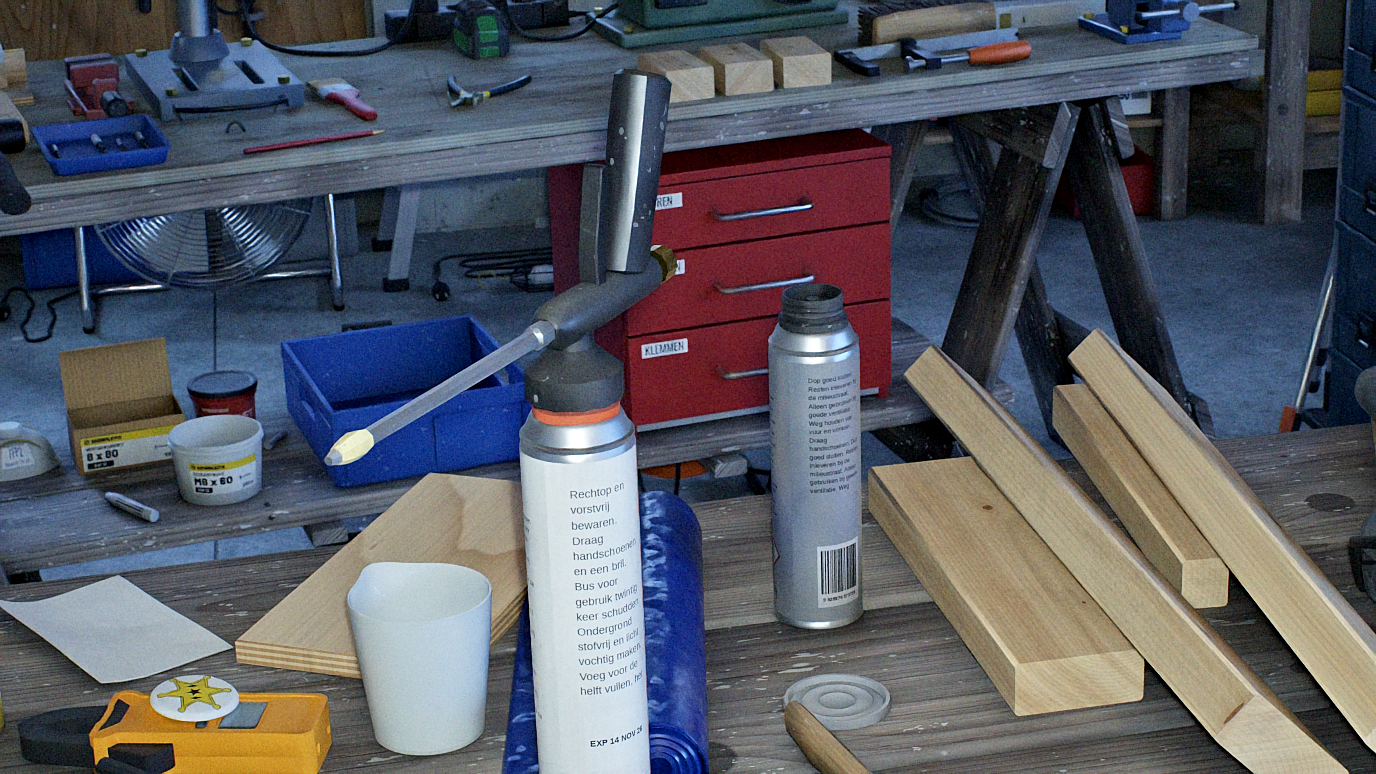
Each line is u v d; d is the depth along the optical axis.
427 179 3.416
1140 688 1.706
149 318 5.453
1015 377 4.928
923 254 5.693
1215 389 4.829
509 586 1.872
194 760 1.649
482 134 3.416
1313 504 2.009
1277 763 1.538
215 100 3.537
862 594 1.851
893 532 1.955
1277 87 5.704
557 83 3.659
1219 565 1.830
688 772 1.585
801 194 3.737
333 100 3.578
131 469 3.742
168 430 3.751
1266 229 5.782
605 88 3.620
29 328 5.417
